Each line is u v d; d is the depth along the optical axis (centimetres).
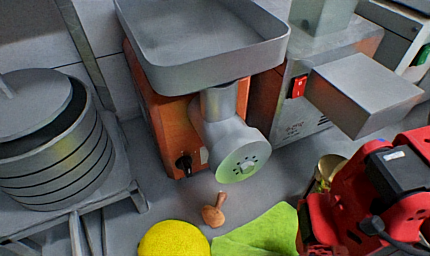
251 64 21.9
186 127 33.1
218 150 24.5
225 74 21.4
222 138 24.7
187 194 41.2
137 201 36.0
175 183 42.6
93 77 37.6
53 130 38.8
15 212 31.3
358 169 18.9
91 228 37.6
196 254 29.2
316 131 47.7
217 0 33.9
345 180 19.8
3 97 26.0
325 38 33.5
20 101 25.6
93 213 39.1
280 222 35.1
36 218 30.7
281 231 34.3
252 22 28.0
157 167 44.8
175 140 33.9
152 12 33.5
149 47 28.2
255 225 35.5
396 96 29.4
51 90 27.0
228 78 21.9
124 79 46.6
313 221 21.3
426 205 14.5
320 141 48.5
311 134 49.7
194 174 43.7
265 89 38.5
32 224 28.8
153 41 29.1
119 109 50.7
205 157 39.8
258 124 44.6
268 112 40.0
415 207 14.6
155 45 28.5
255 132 25.3
